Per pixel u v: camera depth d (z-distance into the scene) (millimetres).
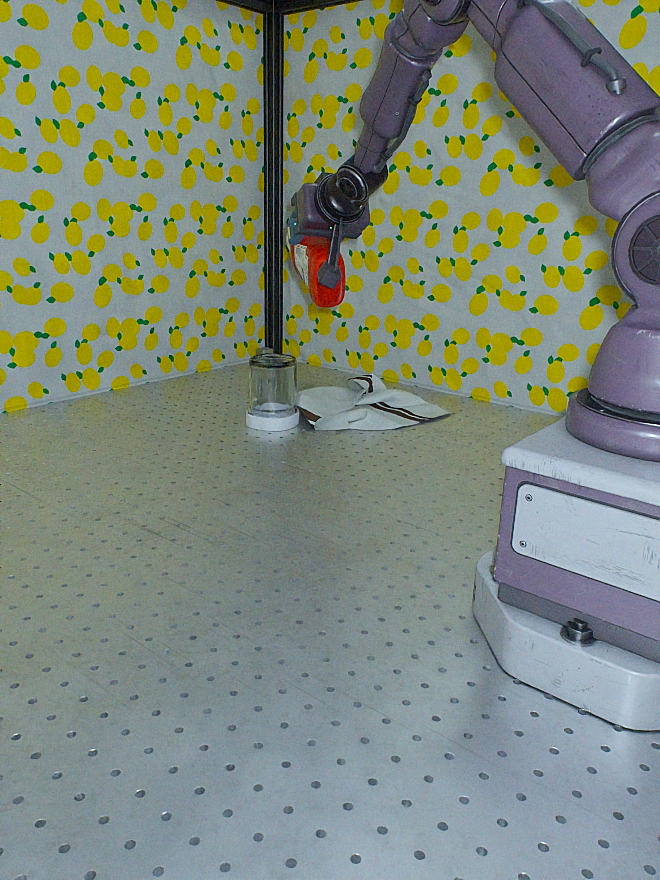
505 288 1217
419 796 427
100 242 1216
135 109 1210
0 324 1114
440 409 1219
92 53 1130
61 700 500
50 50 1078
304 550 723
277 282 1540
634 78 487
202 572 679
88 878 376
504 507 520
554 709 503
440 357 1333
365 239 1379
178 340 1395
